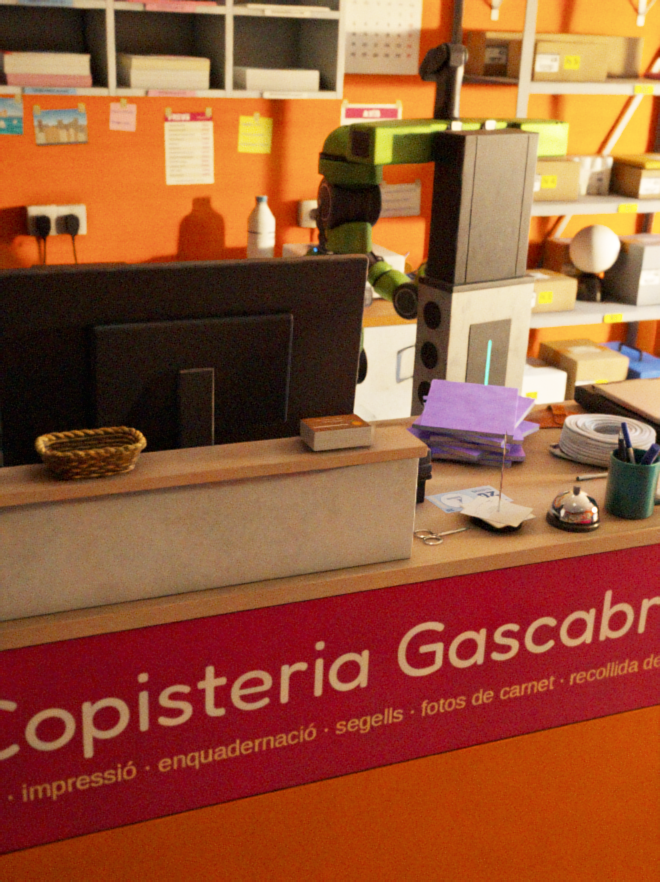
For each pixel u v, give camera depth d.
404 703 1.748
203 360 1.626
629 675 1.917
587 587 1.811
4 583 1.448
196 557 1.542
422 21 3.576
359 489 1.605
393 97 3.626
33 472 1.446
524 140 2.435
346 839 1.798
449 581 1.699
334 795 1.757
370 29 3.513
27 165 3.272
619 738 1.961
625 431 1.875
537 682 1.841
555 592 1.788
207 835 1.688
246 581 1.586
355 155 2.369
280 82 3.137
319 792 1.743
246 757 1.666
